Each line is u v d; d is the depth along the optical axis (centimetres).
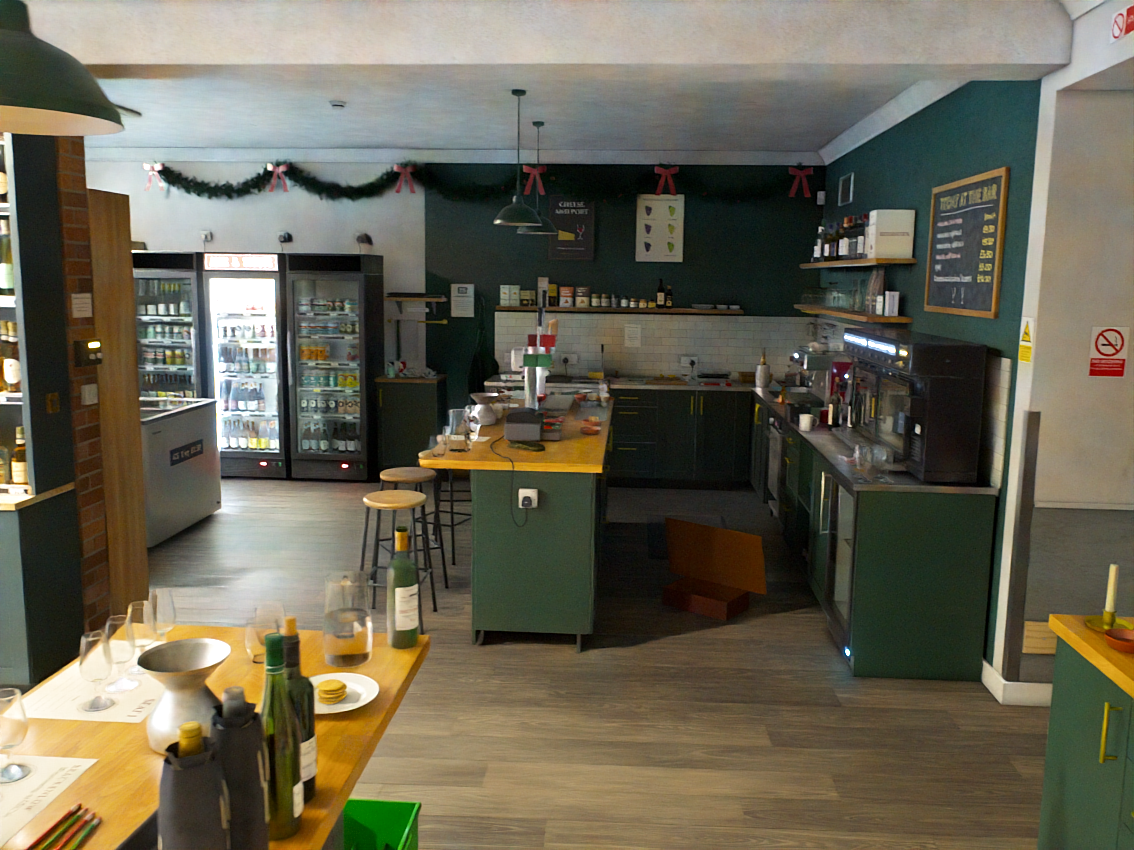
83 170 428.8
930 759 370.1
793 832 319.8
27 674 399.6
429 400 851.4
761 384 811.8
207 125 738.8
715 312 844.0
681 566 559.0
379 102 628.7
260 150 868.4
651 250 863.5
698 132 737.6
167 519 643.9
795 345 866.8
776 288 861.8
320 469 844.0
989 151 453.9
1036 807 337.3
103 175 890.5
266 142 830.7
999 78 399.5
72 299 422.1
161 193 889.1
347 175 874.5
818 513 531.6
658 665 456.0
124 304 467.2
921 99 553.0
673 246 861.6
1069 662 264.9
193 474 680.7
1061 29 369.4
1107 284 392.2
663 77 407.4
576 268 871.9
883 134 650.1
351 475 842.7
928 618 439.9
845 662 462.9
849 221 666.4
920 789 348.1
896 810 334.0
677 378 861.5
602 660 461.0
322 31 389.3
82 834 154.5
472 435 531.1
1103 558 408.4
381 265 871.5
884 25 373.7
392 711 206.2
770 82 546.5
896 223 568.9
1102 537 407.2
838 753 373.7
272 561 611.0
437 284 883.0
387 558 621.1
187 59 394.7
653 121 688.8
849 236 654.3
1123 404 398.7
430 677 438.6
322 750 184.3
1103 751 238.0
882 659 444.3
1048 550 409.6
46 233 403.4
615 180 858.2
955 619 439.1
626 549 649.7
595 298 855.6
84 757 180.3
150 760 179.6
